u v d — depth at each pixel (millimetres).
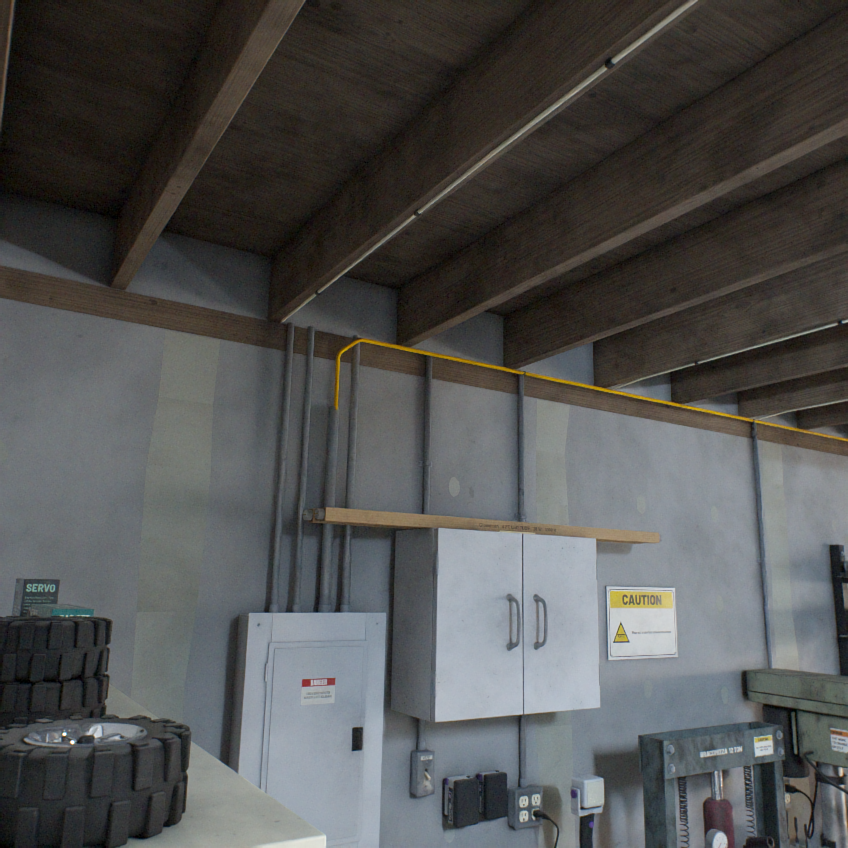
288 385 2015
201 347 1945
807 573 3166
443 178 1320
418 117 1432
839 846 2510
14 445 1683
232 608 1879
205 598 1848
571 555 2167
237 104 1123
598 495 2603
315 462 2062
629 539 2358
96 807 413
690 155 1374
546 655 2061
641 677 2571
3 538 1642
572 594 2145
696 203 1379
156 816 434
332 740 1852
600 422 2666
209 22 1212
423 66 1303
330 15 1191
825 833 2547
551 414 2548
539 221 1735
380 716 1936
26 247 1763
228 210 1832
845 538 3358
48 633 680
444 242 1975
